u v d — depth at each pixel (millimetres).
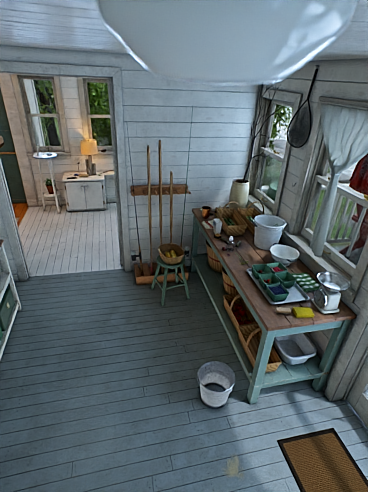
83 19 791
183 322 3062
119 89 2772
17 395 2314
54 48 2484
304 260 2588
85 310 3149
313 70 2287
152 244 3677
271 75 291
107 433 2103
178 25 237
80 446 2024
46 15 767
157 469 1927
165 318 3100
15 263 3395
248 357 2411
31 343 2746
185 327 3003
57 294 3345
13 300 2968
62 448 2010
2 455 1964
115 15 262
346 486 1895
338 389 2312
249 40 243
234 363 2656
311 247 2399
